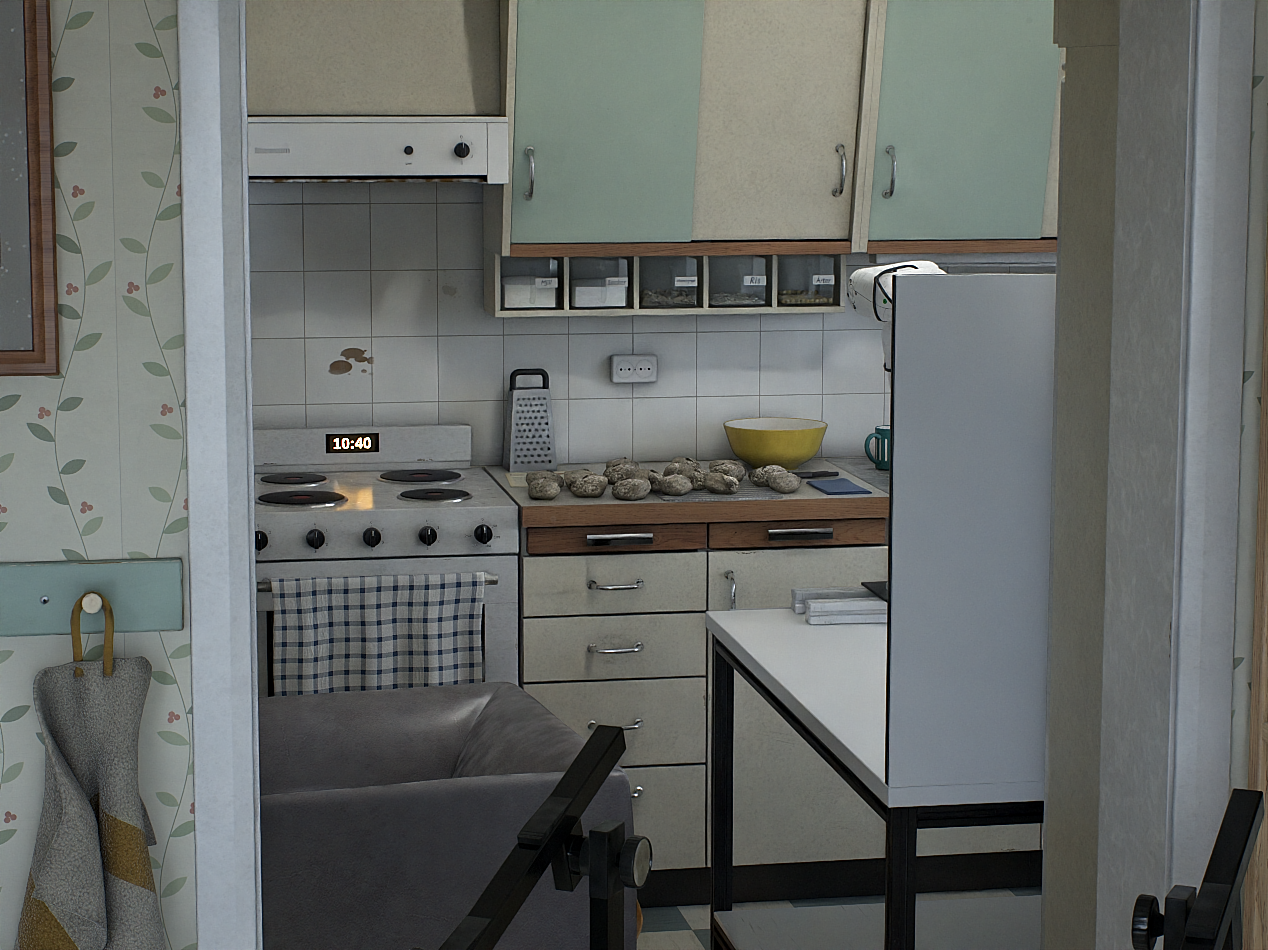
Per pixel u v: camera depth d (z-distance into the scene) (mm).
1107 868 3013
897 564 3726
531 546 5638
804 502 5710
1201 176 2735
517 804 4082
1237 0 2713
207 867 2641
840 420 6345
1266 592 2735
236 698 2625
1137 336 2885
